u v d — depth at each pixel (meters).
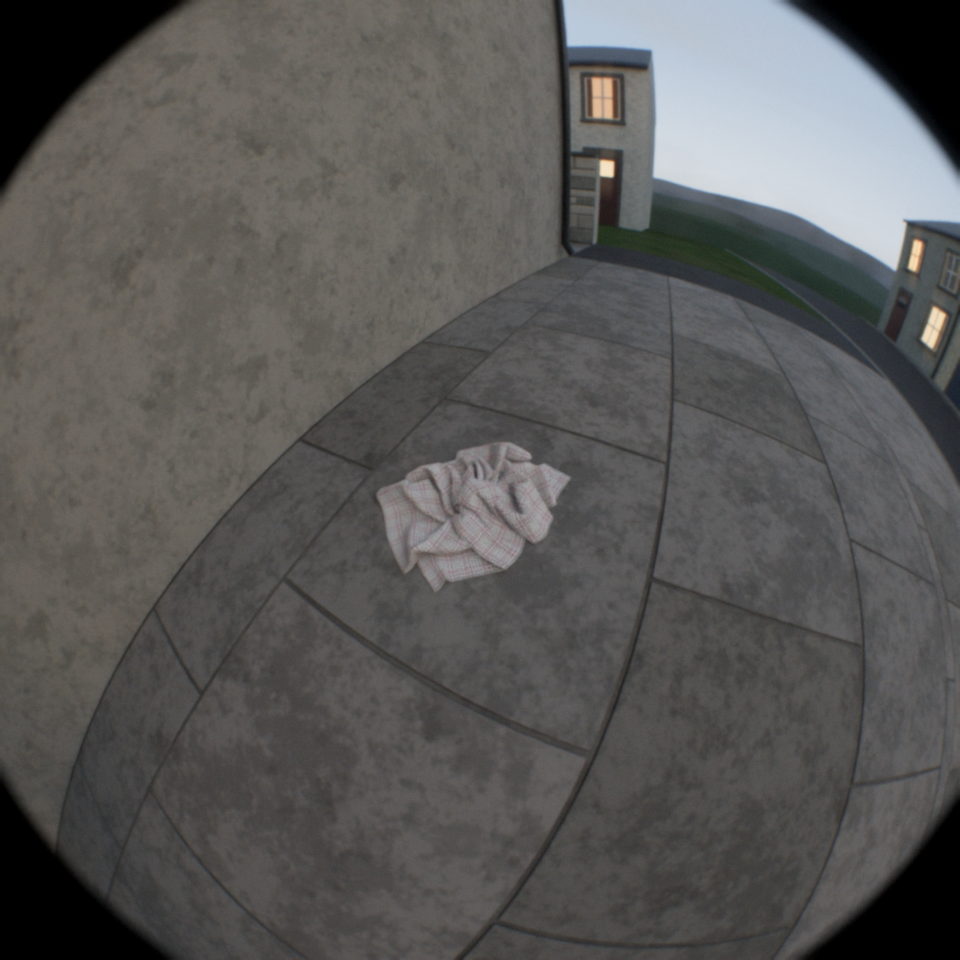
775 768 0.229
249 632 0.444
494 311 1.313
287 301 0.600
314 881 0.171
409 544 0.516
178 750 0.264
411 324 1.047
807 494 0.569
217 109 0.165
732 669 0.364
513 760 0.328
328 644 0.442
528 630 0.453
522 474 0.590
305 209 0.509
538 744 0.341
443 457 0.705
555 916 0.150
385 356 0.994
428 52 0.392
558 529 0.569
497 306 1.361
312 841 0.223
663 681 0.377
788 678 0.323
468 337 1.125
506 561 0.519
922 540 0.374
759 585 0.448
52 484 0.202
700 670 0.376
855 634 0.319
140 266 0.254
